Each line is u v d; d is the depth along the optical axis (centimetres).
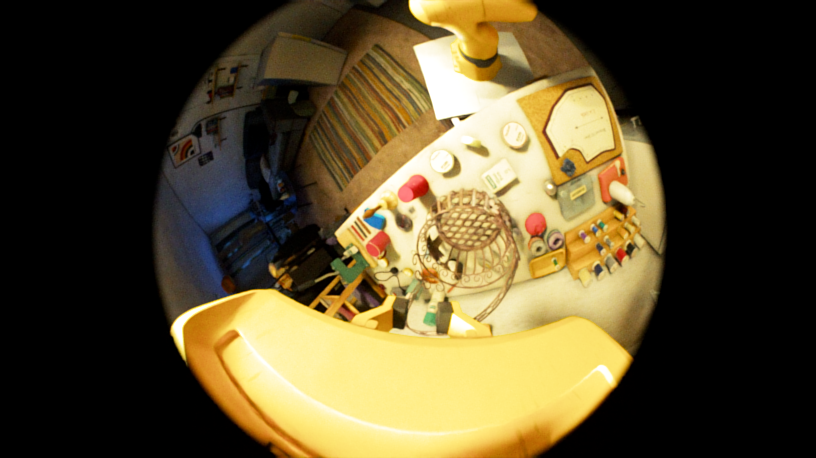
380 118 102.0
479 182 37.9
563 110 13.4
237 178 135.5
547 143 21.8
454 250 54.1
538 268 40.8
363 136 117.2
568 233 28.7
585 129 11.5
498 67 20.8
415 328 66.3
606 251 15.8
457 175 39.6
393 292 84.6
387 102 91.5
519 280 47.6
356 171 142.1
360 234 72.7
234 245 175.8
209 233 111.1
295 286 112.1
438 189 44.5
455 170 39.1
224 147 66.1
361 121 109.0
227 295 100.6
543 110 17.4
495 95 29.4
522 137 24.3
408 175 46.1
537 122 20.4
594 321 11.4
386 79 78.5
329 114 114.2
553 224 31.8
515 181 32.7
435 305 61.6
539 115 18.9
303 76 54.1
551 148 21.8
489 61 16.8
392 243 66.2
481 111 26.9
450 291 65.9
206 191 67.9
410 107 88.7
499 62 18.3
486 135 30.1
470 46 12.9
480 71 23.0
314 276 118.7
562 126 16.4
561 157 21.1
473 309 55.6
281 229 307.4
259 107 72.1
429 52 26.4
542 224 31.1
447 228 50.5
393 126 102.7
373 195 56.3
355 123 112.0
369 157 127.4
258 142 103.3
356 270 74.1
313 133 135.7
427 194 47.0
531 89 16.1
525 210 35.1
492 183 34.0
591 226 21.9
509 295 48.3
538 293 38.2
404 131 102.3
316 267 123.9
